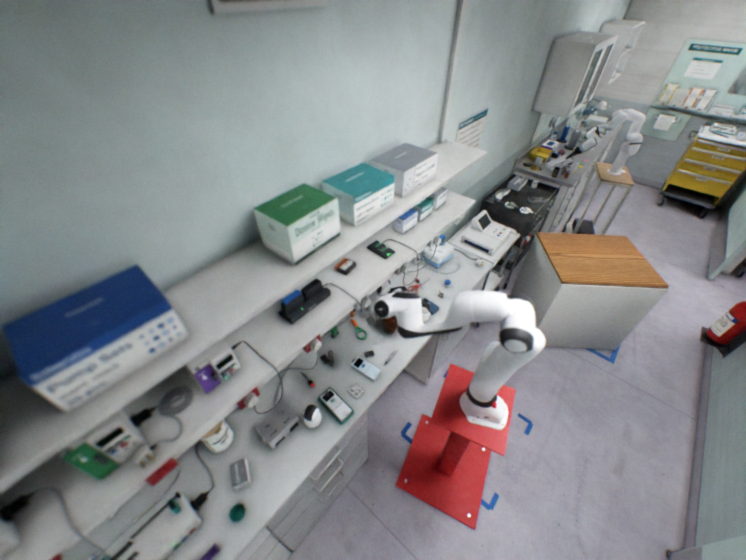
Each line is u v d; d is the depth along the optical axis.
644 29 4.291
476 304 1.095
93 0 0.677
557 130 4.256
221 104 0.960
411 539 1.907
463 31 1.723
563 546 1.890
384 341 1.848
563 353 2.850
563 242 2.736
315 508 1.724
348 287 1.559
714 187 4.228
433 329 1.204
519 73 2.534
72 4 0.658
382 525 1.953
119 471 0.980
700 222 4.381
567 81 2.849
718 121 4.282
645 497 2.072
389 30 1.328
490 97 2.329
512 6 1.997
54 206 0.775
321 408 1.562
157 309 0.830
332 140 1.357
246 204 1.177
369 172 1.418
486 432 1.493
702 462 2.134
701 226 4.311
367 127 1.485
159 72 0.814
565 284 2.399
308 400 1.590
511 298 1.138
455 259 2.380
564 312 2.591
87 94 0.733
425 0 1.409
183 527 1.165
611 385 2.633
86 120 0.751
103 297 0.839
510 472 2.167
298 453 1.415
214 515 1.252
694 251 3.920
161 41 0.791
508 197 3.123
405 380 2.646
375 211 1.416
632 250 2.666
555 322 2.678
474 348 2.878
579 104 3.102
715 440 2.132
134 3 0.726
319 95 1.209
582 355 2.837
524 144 3.475
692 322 3.119
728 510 1.740
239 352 1.289
